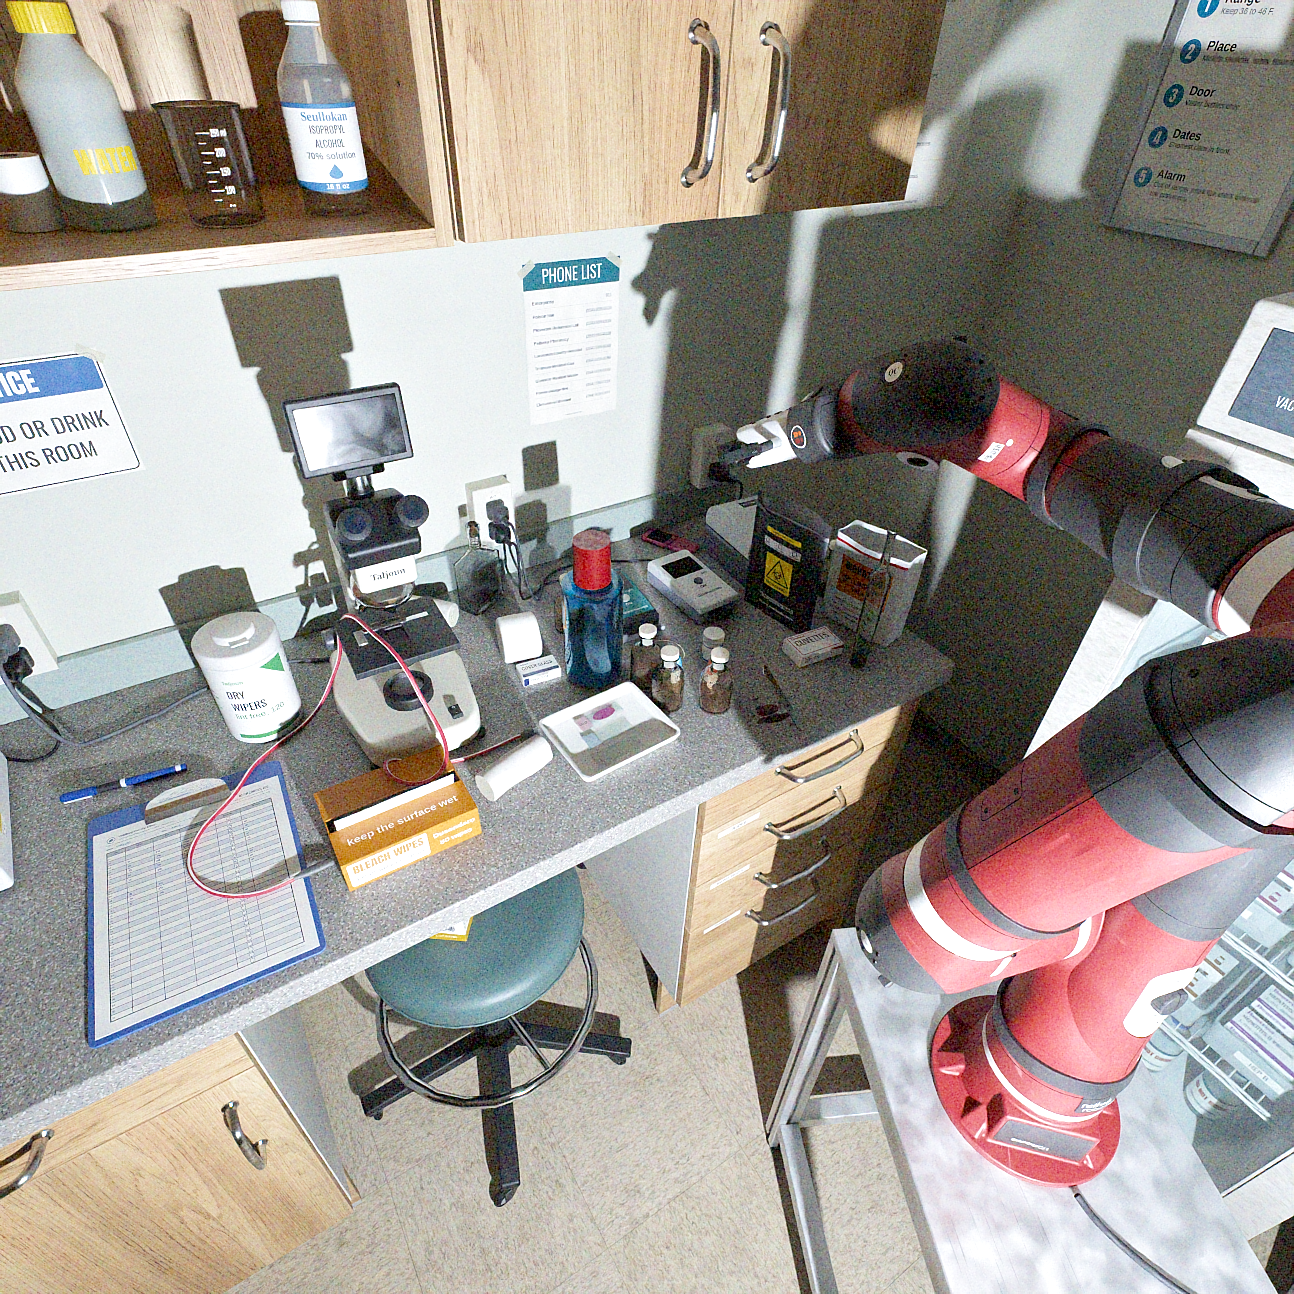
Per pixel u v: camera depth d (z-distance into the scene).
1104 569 1.718
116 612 1.110
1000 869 0.513
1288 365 0.809
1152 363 1.504
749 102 0.857
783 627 1.322
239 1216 1.100
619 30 0.748
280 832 0.961
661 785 1.041
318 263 1.003
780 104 0.833
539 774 1.051
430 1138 1.510
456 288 1.112
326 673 1.200
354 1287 1.331
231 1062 0.899
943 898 0.575
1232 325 1.374
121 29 0.779
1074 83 1.465
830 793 1.374
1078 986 0.740
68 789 1.010
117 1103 0.834
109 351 0.937
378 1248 1.374
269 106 0.874
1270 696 0.360
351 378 1.104
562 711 1.124
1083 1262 0.785
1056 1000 0.766
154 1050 0.762
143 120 0.825
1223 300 1.374
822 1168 1.488
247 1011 0.803
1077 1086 0.771
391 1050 1.369
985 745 2.177
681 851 1.295
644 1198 1.442
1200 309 1.408
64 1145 0.827
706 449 1.490
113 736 1.085
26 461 0.953
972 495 1.950
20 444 0.940
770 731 1.126
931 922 0.598
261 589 1.208
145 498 1.048
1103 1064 0.754
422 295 1.093
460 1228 1.399
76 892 0.893
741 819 1.246
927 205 1.493
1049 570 1.834
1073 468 0.658
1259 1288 0.773
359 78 0.806
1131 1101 0.906
